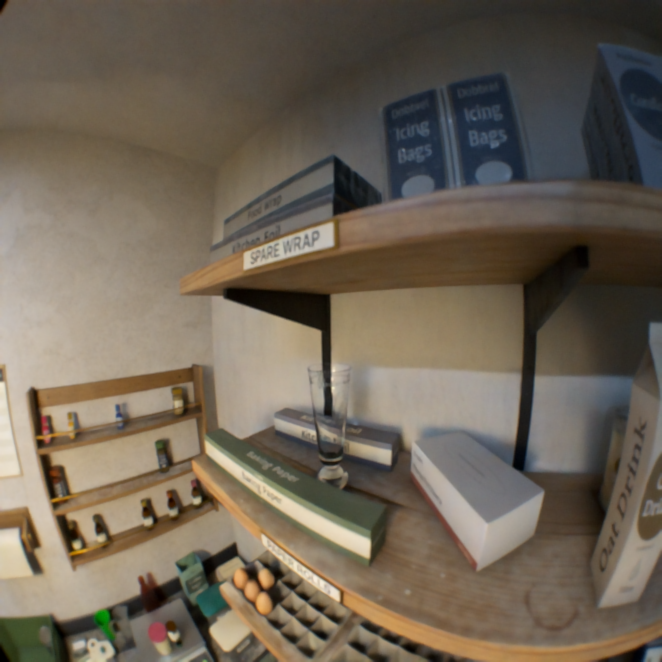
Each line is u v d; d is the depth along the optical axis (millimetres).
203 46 421
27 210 321
